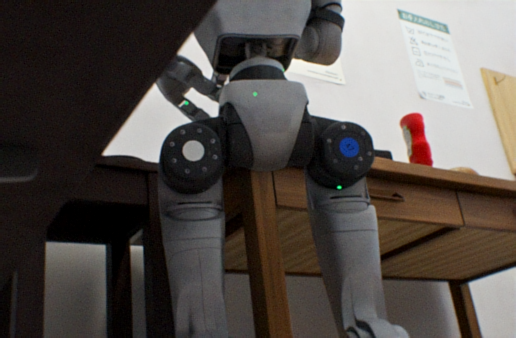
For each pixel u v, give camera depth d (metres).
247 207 1.056
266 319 0.963
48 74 0.161
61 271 1.374
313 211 0.941
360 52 2.251
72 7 0.138
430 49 2.485
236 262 1.405
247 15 0.955
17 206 0.240
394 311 1.824
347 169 0.904
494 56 2.731
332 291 0.896
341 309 0.867
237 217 1.158
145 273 1.161
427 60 2.443
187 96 1.759
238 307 1.564
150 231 1.166
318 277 1.659
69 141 0.196
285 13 0.968
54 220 1.336
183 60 1.140
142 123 1.644
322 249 0.921
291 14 0.970
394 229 1.298
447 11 2.684
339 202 0.915
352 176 0.909
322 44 1.068
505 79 2.666
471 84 2.542
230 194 1.128
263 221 1.033
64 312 1.341
